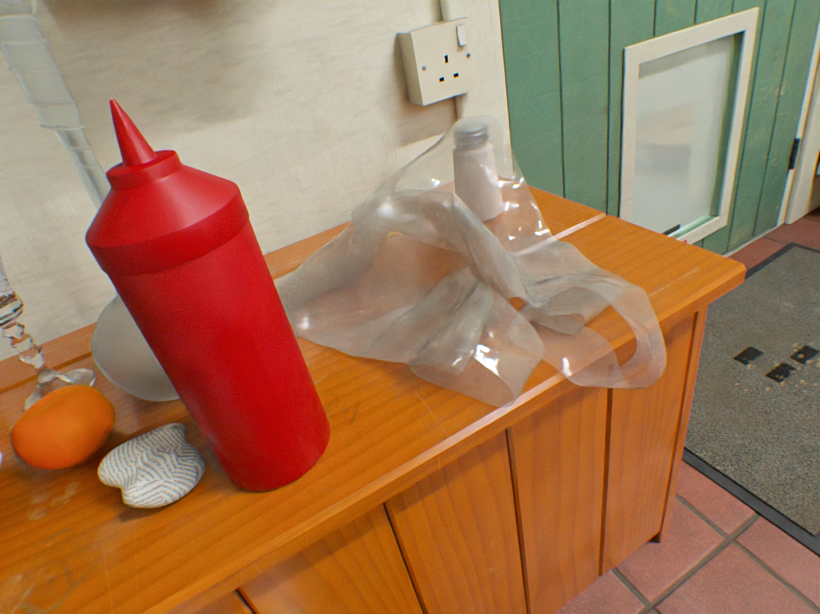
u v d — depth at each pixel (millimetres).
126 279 243
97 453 395
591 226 549
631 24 807
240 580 298
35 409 375
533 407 370
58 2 463
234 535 309
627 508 596
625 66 831
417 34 606
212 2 525
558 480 486
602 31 785
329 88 621
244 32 551
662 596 652
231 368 277
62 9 467
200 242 242
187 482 336
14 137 490
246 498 331
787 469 755
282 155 627
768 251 1237
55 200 529
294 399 314
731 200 1161
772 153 1167
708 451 807
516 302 458
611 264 481
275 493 330
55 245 546
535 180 844
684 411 563
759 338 992
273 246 669
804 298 1063
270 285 292
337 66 614
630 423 510
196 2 518
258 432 304
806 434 797
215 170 595
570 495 511
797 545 668
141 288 245
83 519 339
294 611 375
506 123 767
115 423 418
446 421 356
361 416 375
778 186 1241
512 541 492
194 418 306
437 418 360
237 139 593
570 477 495
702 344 1008
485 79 698
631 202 978
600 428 484
